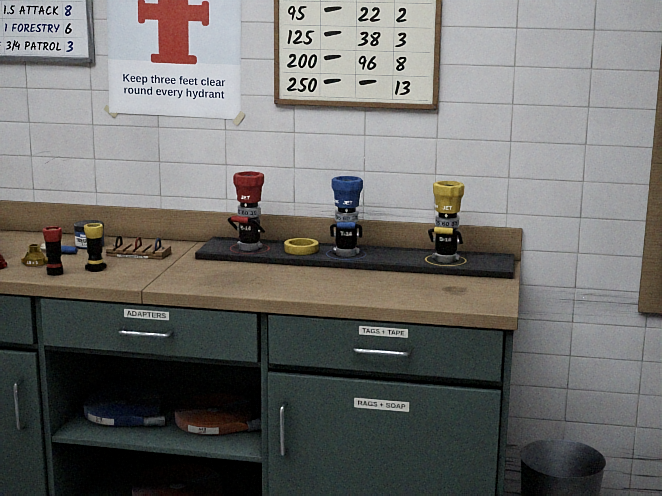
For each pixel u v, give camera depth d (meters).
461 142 3.160
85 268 3.053
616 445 3.325
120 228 3.415
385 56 3.121
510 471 3.414
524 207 3.177
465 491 2.872
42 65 3.337
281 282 2.969
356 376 3.396
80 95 3.341
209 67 3.238
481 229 3.199
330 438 2.904
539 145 3.121
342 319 2.808
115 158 3.376
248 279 2.993
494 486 2.853
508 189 3.173
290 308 2.819
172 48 3.243
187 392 3.416
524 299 3.253
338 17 3.116
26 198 3.470
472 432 2.823
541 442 3.266
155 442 3.064
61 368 3.136
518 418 3.361
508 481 3.425
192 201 3.367
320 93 3.186
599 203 3.134
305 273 3.055
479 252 3.203
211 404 3.239
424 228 3.231
